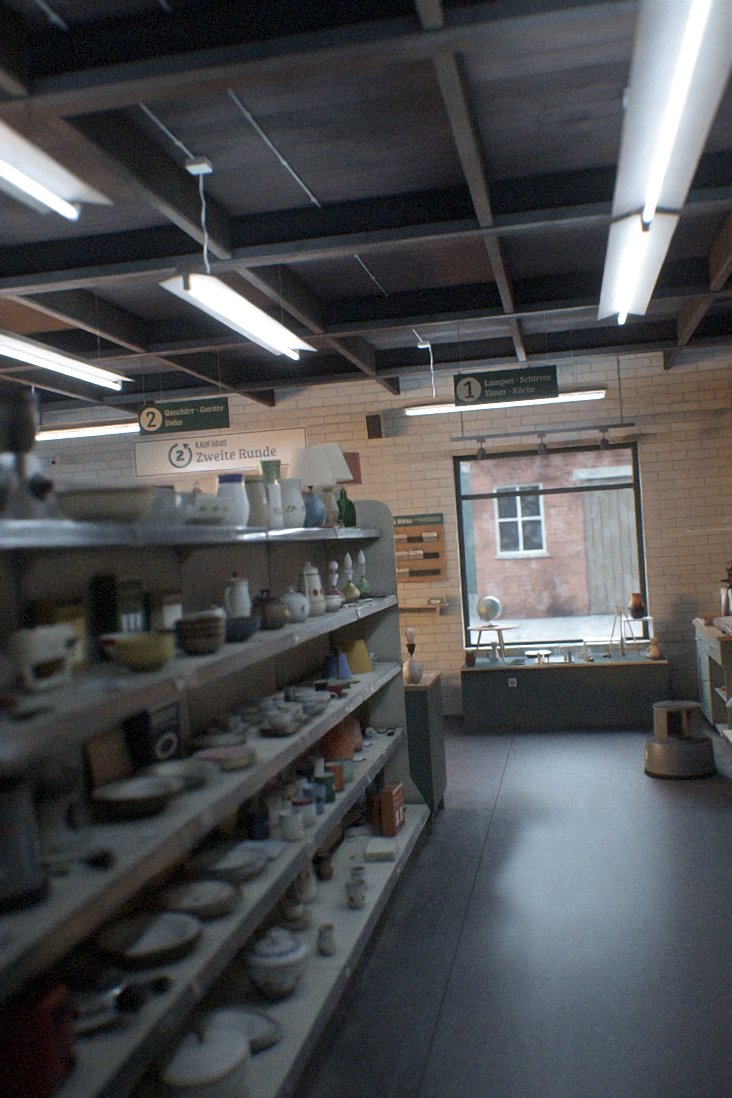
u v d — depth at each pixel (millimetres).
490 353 7669
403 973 3614
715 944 3690
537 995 3375
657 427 8467
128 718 2879
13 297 4851
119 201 4219
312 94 3340
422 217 4340
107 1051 1979
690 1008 3215
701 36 2113
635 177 2922
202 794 2594
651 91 2350
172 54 2760
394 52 2662
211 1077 2374
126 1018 2116
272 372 8006
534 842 5049
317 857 4131
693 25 1961
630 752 6929
